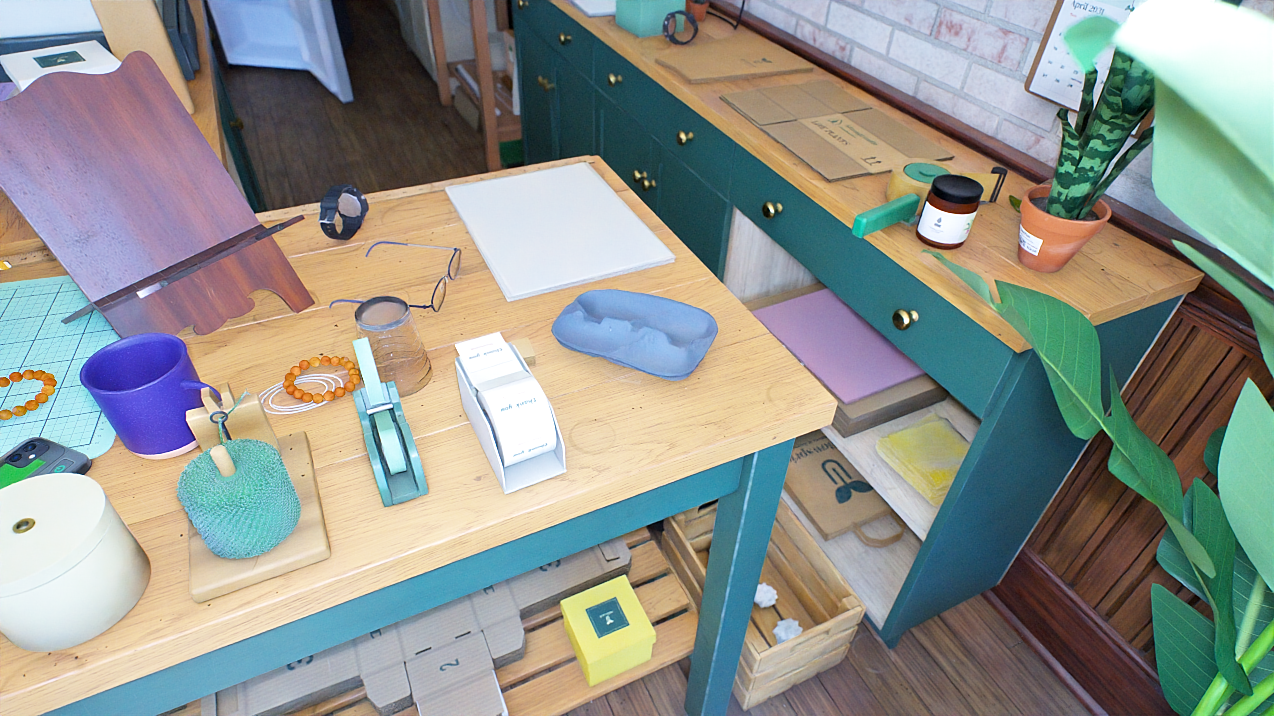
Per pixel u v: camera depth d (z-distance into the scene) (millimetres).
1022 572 1557
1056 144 1258
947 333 1088
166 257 833
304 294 937
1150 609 1317
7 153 738
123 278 801
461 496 717
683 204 1767
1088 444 1306
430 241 1071
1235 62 225
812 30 1733
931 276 1061
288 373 824
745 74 1611
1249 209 365
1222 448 589
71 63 1167
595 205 1152
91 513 575
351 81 3929
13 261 991
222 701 1203
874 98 1552
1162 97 383
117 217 801
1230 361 1091
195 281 846
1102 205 1016
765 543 1041
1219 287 1059
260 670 752
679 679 1497
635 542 1511
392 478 717
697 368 873
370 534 681
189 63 1430
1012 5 1264
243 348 876
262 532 626
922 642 1576
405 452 743
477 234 1075
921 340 1141
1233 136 265
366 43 4398
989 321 987
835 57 1684
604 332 900
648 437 785
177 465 737
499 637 1292
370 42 4414
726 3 1998
